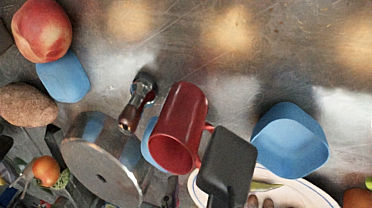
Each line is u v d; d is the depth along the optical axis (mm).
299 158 366
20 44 358
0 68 581
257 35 297
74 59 443
